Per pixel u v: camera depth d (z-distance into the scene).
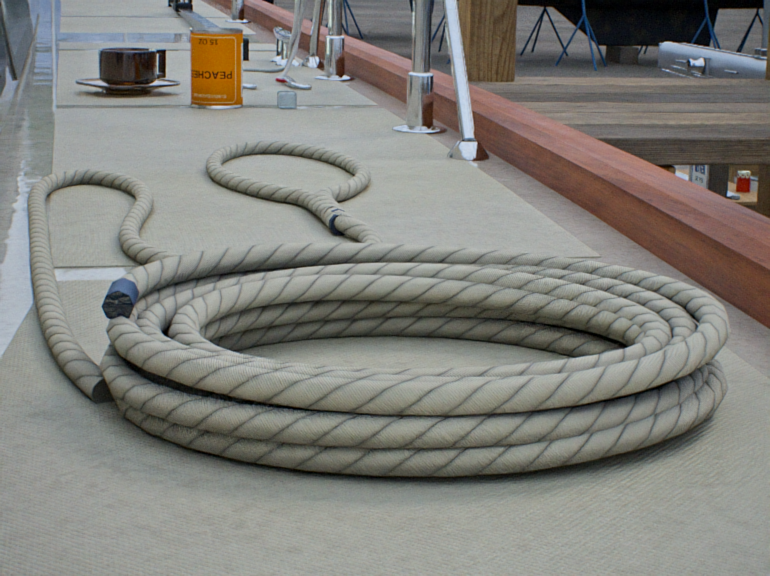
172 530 0.649
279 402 0.716
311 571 0.609
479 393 0.705
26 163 1.700
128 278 0.850
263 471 0.725
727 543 0.646
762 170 3.032
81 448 0.752
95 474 0.716
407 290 0.960
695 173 6.241
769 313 1.028
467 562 0.621
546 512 0.679
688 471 0.737
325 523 0.661
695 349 0.768
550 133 1.661
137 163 1.708
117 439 0.767
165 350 0.754
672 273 1.201
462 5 2.834
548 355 0.944
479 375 0.729
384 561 0.621
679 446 0.774
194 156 1.771
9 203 1.447
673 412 0.759
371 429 0.702
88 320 1.008
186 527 0.653
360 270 0.966
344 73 2.788
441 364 0.919
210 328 0.887
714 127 2.183
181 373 0.739
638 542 0.646
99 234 1.301
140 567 0.609
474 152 1.793
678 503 0.693
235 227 1.345
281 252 0.964
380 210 1.445
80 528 0.649
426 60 2.031
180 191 1.528
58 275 1.147
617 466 0.742
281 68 2.855
